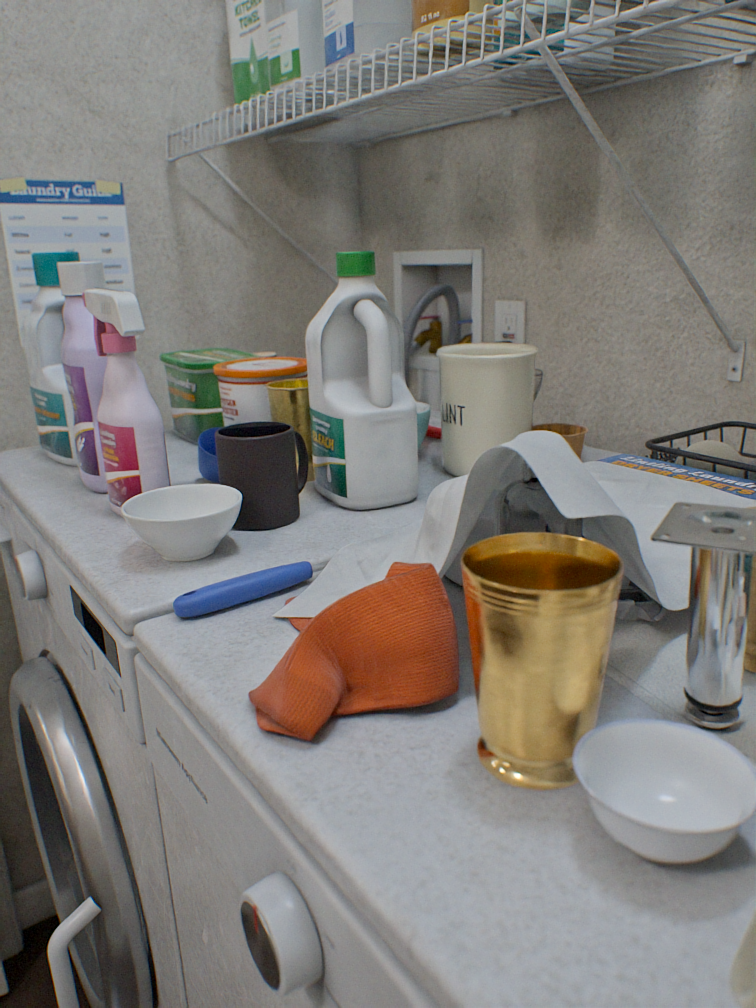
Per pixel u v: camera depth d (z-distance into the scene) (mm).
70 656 872
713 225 982
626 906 328
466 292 1511
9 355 1301
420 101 1146
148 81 1323
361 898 348
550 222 1197
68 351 895
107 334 794
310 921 395
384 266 1570
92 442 913
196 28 1346
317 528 791
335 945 379
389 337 801
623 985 293
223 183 1434
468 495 477
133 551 747
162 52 1324
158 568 704
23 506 922
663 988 292
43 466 1071
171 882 676
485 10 701
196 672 526
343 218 1588
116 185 1331
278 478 780
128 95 1310
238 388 984
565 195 1163
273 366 1007
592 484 451
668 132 1007
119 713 694
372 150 1526
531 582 436
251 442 760
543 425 1022
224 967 583
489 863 354
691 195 999
